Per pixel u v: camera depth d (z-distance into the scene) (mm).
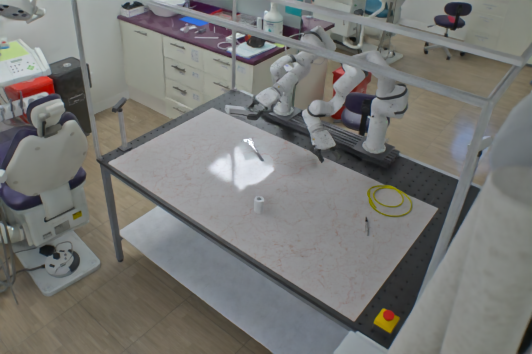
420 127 4425
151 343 2489
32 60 3081
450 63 5747
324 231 2096
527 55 1293
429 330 300
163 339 2511
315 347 2221
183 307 2696
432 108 4747
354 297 1778
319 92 4546
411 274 1879
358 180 2416
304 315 2383
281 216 2185
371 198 2290
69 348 2453
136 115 4638
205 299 2477
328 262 1936
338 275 1875
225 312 2405
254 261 1947
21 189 2491
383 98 2360
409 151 4076
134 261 3003
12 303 2700
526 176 203
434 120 4538
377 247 2005
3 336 2504
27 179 2437
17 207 2588
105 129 4411
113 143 4204
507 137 215
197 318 2630
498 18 5660
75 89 4021
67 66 3990
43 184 2538
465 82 5278
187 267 2672
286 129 2856
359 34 6011
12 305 2687
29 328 2555
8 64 3009
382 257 1955
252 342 2494
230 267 2672
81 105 4148
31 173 2414
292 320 2358
